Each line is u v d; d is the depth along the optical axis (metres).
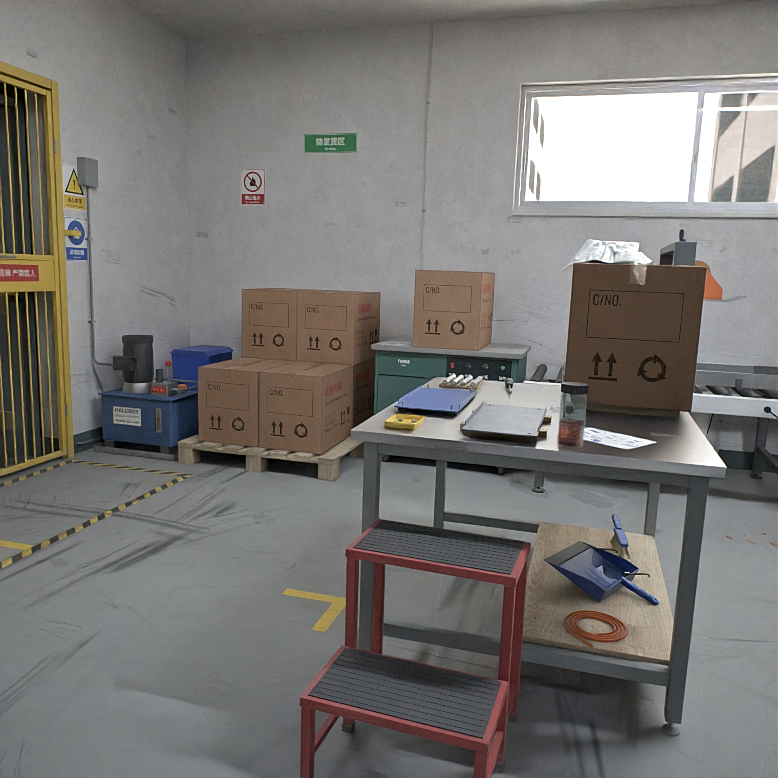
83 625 2.276
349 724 1.788
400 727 1.454
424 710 1.490
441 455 1.890
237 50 4.981
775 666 2.173
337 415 4.194
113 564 2.744
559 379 3.850
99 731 1.764
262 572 2.718
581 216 4.507
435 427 1.983
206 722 1.813
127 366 4.263
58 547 2.889
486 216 4.674
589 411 2.302
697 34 4.170
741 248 4.278
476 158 4.635
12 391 3.752
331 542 3.041
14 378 4.143
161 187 4.937
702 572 2.860
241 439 4.113
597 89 4.446
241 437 4.111
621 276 2.179
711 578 2.805
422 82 4.657
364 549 1.710
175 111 5.026
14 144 3.895
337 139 4.874
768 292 4.274
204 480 3.858
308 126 4.921
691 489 1.719
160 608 2.406
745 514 3.600
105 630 2.250
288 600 2.496
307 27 4.760
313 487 3.801
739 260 4.291
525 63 4.461
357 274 4.985
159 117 4.852
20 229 3.970
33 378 4.124
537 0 4.160
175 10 4.526
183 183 5.193
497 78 4.522
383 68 4.715
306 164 4.967
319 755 1.705
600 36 4.317
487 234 4.690
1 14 3.538
